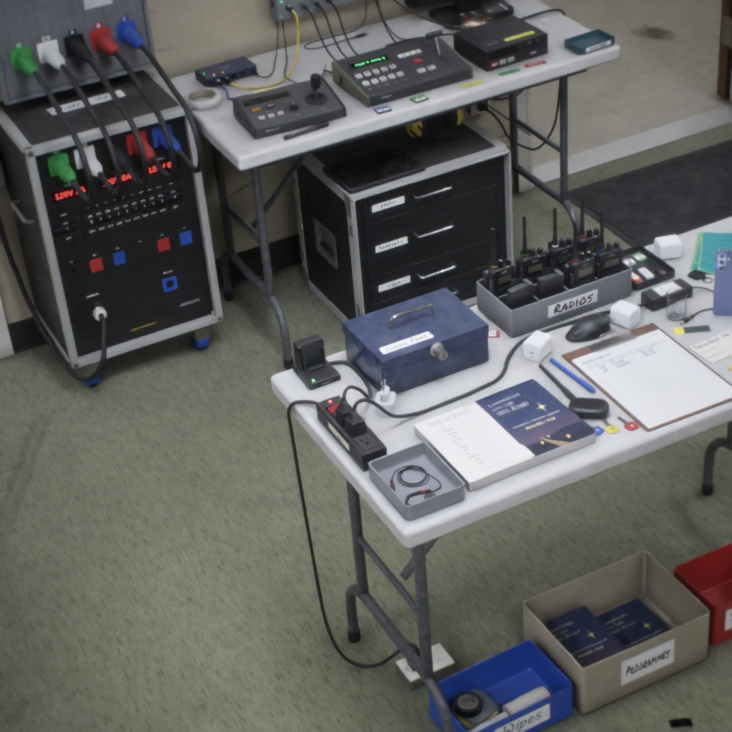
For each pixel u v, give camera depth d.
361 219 4.563
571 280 3.389
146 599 3.879
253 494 4.191
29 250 4.585
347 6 4.829
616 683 3.454
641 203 5.332
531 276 3.426
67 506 4.209
